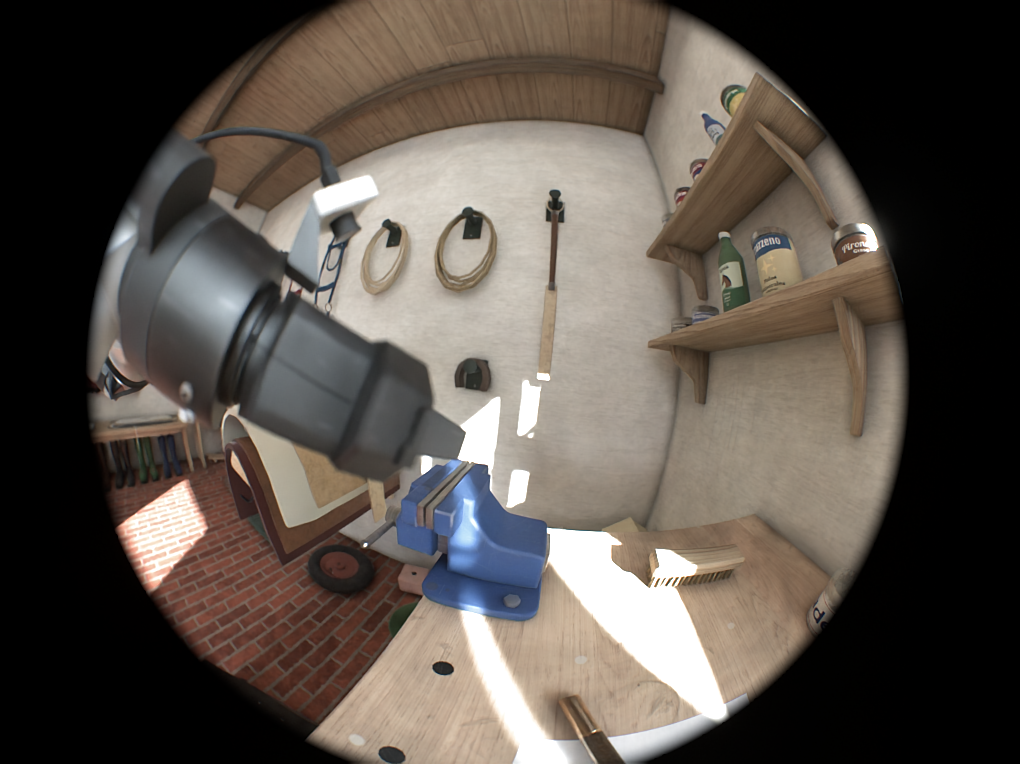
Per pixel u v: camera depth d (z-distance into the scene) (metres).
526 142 0.957
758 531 0.215
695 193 0.360
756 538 0.199
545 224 0.956
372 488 0.653
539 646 0.136
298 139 0.055
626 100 0.567
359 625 0.564
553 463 0.966
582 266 0.932
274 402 0.061
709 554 0.187
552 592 0.222
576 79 0.520
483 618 0.177
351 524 1.187
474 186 1.014
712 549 0.194
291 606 0.462
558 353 0.958
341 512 0.643
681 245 0.626
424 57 0.373
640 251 0.879
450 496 0.231
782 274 0.180
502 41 0.293
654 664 0.072
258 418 0.057
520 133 0.960
